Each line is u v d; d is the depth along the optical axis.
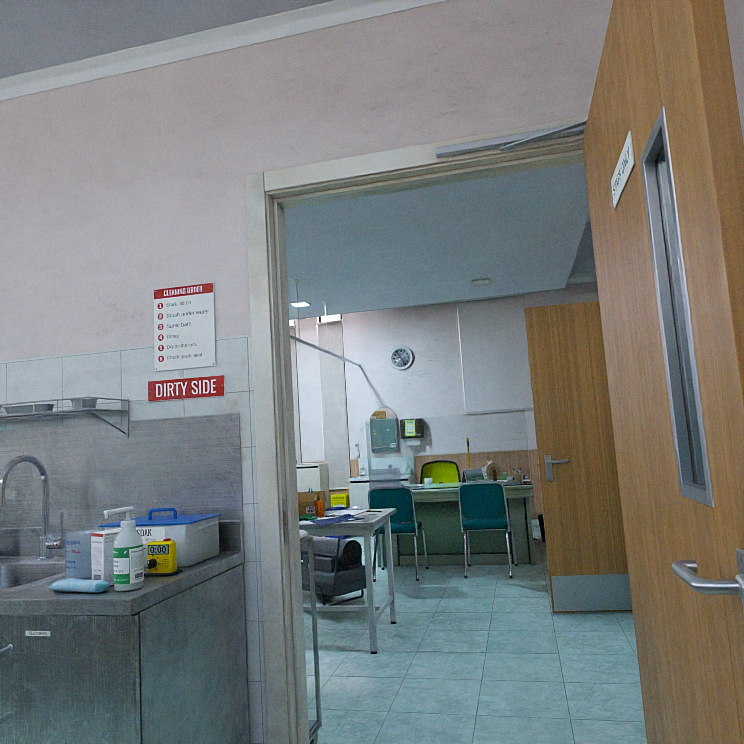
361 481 8.119
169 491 2.125
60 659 1.491
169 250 2.227
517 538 5.787
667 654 1.322
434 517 6.017
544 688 2.954
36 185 2.396
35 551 2.209
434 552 5.984
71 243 2.330
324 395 8.774
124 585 1.528
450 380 8.395
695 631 1.070
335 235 5.110
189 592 1.694
